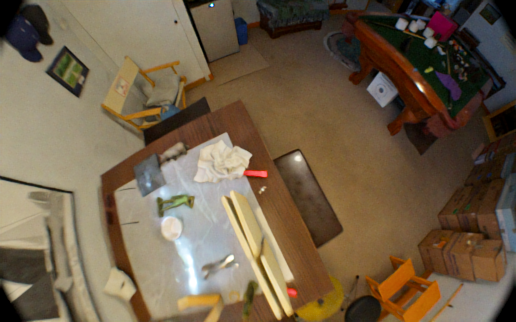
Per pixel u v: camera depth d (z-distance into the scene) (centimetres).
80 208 50.8
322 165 142.6
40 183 33.4
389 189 130.8
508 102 96.4
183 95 137.6
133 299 41.4
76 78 62.8
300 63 183.3
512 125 87.5
